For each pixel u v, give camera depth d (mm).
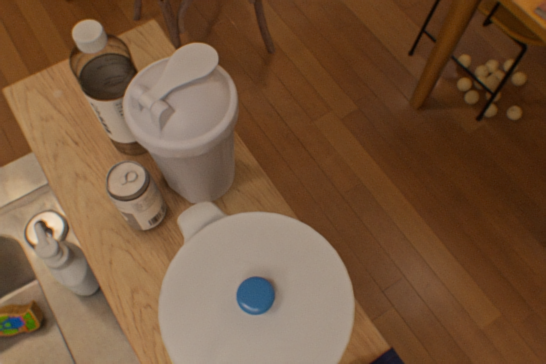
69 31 2086
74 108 718
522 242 1678
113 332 728
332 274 357
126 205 555
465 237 1687
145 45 767
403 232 1696
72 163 680
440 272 1636
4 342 911
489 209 1730
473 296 1602
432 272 1636
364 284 1621
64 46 2052
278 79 1973
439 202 1742
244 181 666
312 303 348
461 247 1672
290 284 354
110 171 559
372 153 1827
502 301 1594
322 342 337
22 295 947
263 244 367
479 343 1540
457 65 1995
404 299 1599
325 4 2139
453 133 1861
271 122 1888
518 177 1781
